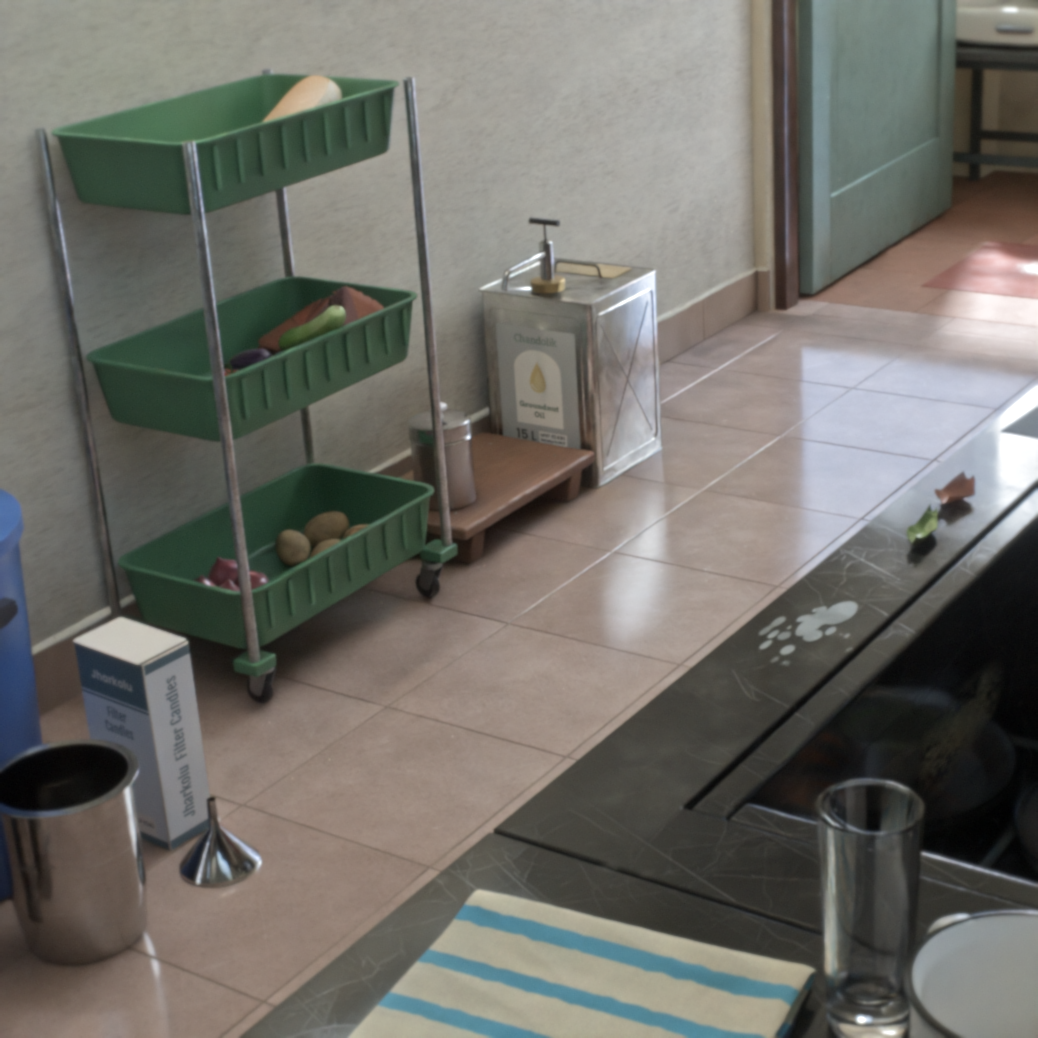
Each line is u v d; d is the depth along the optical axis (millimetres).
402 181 3310
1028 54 4978
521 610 3045
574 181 3754
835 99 4482
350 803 2529
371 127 2774
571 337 3413
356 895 2329
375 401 3352
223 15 2886
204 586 2748
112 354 2774
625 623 2979
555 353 3446
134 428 2879
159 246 2858
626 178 3912
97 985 2192
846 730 1083
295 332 2831
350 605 3102
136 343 2810
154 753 2393
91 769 2296
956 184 5496
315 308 2927
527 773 2573
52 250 2688
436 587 3091
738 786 999
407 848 2420
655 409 3627
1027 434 1438
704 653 2868
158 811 2432
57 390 2740
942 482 1363
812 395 3904
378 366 2889
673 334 4166
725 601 3030
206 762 2655
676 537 3277
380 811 2506
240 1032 2097
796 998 818
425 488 3059
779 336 4281
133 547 2921
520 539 3310
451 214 3442
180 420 2674
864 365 4059
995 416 3726
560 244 3751
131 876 2228
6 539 2238
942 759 1222
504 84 3508
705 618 2978
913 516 1309
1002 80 5526
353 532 3045
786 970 826
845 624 1163
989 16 5036
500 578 3164
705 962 839
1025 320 4278
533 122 3605
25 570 2748
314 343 2732
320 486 3185
